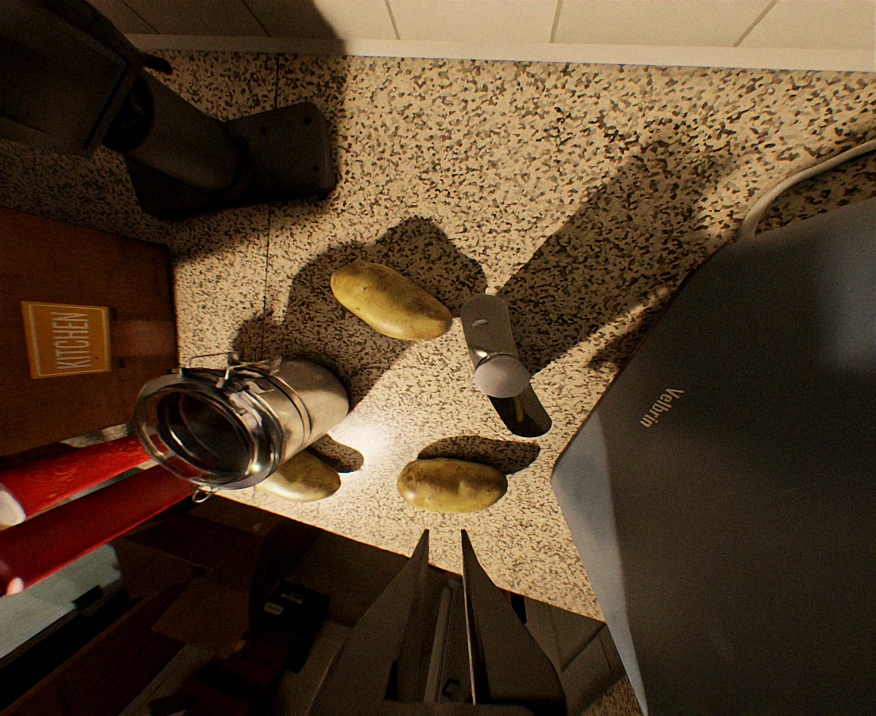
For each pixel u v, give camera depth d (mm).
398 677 73
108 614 2541
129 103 134
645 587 94
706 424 99
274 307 236
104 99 119
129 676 1386
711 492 87
